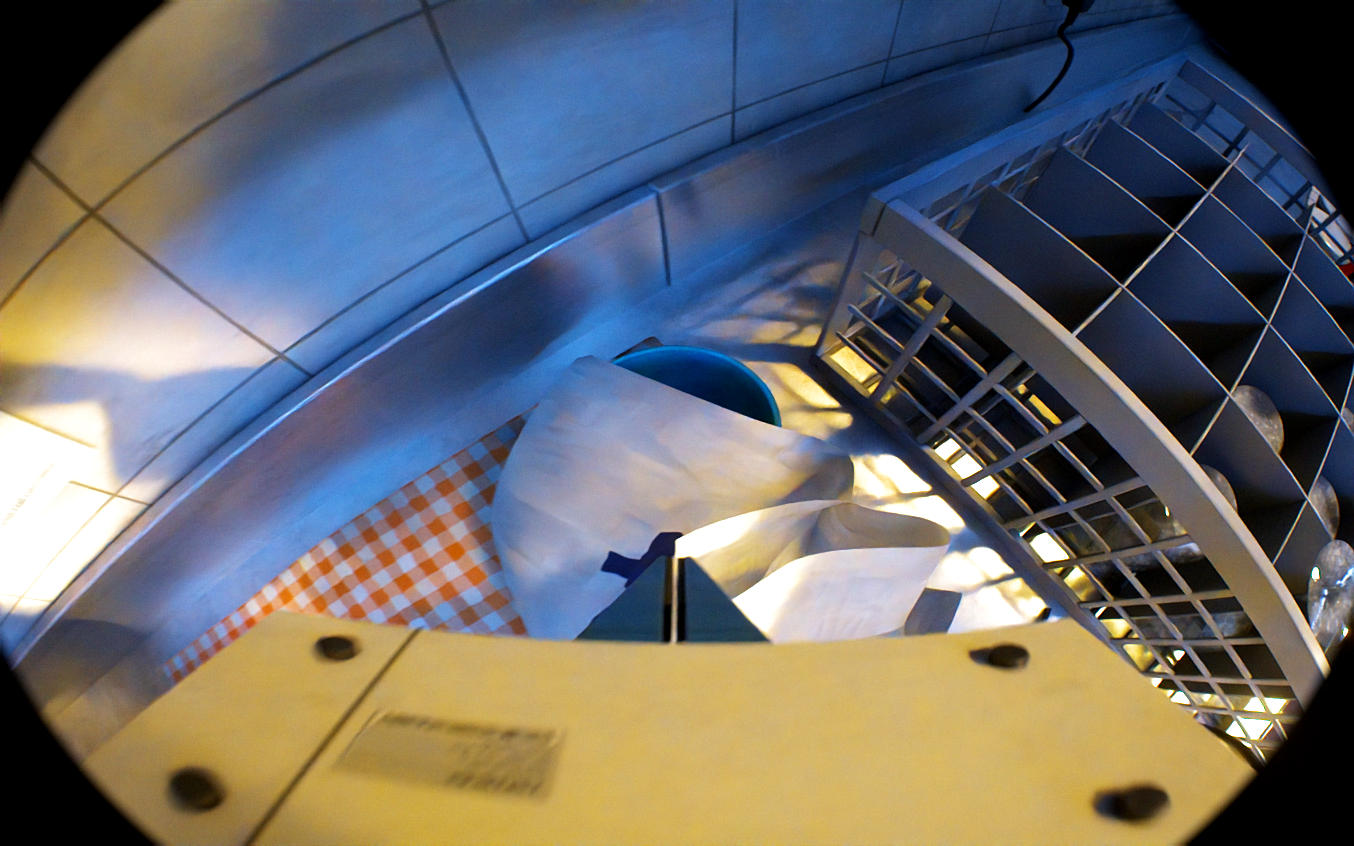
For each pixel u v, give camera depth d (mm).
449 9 170
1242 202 329
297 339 281
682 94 293
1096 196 317
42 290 144
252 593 382
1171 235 281
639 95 277
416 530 395
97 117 111
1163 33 543
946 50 377
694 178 350
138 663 357
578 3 199
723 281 456
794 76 326
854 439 405
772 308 445
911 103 402
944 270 239
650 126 305
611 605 131
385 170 229
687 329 442
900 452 400
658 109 295
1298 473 240
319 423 329
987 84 436
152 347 213
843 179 461
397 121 209
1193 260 282
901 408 412
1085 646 71
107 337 188
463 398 414
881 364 425
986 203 308
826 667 74
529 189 298
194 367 243
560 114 260
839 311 349
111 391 210
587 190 327
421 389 371
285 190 202
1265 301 286
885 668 72
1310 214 296
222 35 121
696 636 115
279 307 255
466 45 192
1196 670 285
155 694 347
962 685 66
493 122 241
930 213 476
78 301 163
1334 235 333
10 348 146
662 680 71
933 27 338
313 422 324
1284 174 522
